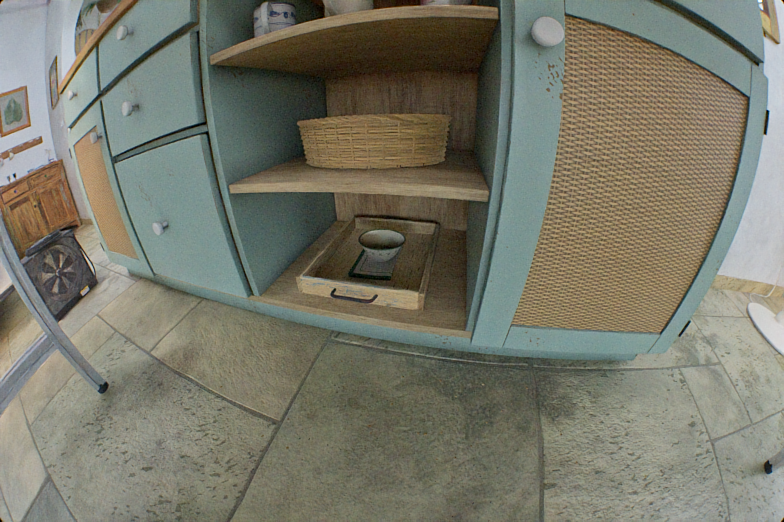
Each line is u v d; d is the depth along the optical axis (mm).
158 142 404
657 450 264
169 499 228
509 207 317
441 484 317
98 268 887
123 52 273
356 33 290
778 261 417
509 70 243
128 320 601
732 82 108
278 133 542
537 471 311
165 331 584
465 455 358
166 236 527
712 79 129
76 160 495
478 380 492
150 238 555
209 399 430
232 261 500
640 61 170
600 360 490
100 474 202
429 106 670
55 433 210
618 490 233
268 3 274
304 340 596
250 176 473
